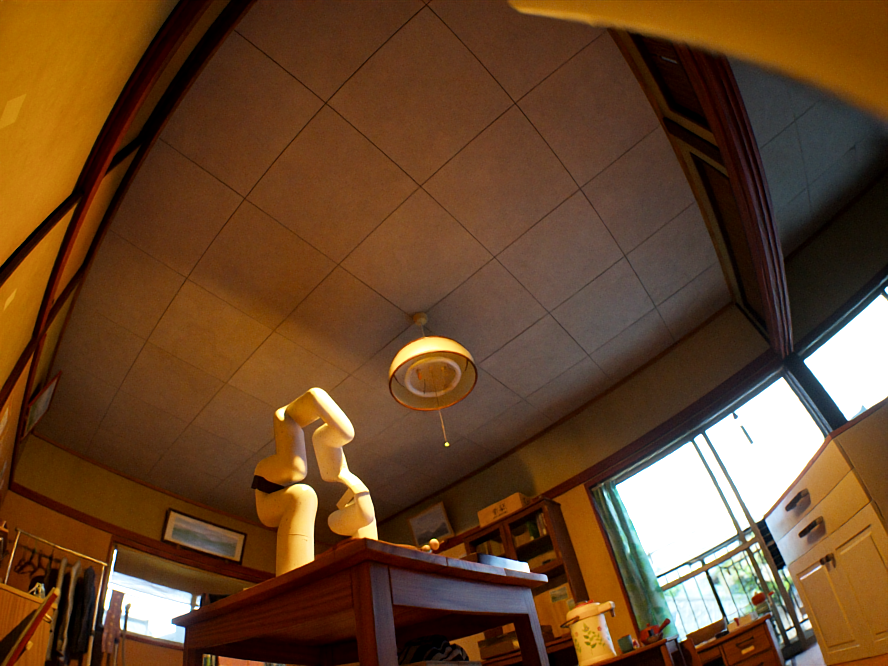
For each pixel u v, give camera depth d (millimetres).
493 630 2859
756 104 1817
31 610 1232
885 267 1974
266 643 1142
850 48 62
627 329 2946
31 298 1186
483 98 1783
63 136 773
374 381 2962
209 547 3644
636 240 2420
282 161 1869
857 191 2246
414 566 722
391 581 671
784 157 2055
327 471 1250
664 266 2583
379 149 1907
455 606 739
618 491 2966
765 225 1633
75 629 2007
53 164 820
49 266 1232
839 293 2228
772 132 1937
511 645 2473
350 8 1446
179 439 3159
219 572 3578
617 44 1608
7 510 2359
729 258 2389
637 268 2570
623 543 2703
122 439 3087
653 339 3064
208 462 3413
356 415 3192
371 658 554
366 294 2461
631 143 1984
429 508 4008
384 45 1574
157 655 2637
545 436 3646
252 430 3174
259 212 2026
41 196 865
